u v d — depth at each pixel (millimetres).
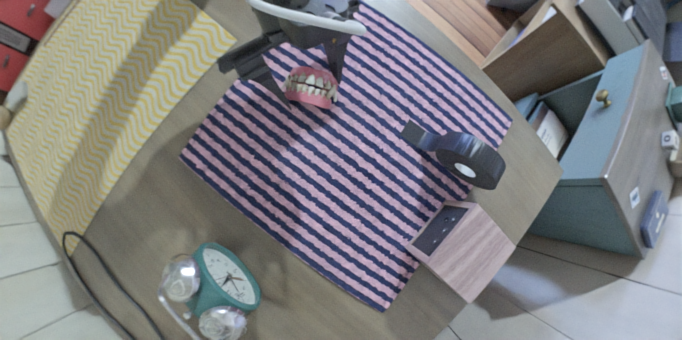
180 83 355
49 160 350
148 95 354
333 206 348
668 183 297
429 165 350
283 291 348
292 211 347
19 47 397
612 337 277
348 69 354
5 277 247
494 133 352
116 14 359
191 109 355
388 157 351
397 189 349
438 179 350
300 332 346
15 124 352
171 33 358
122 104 354
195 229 350
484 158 266
